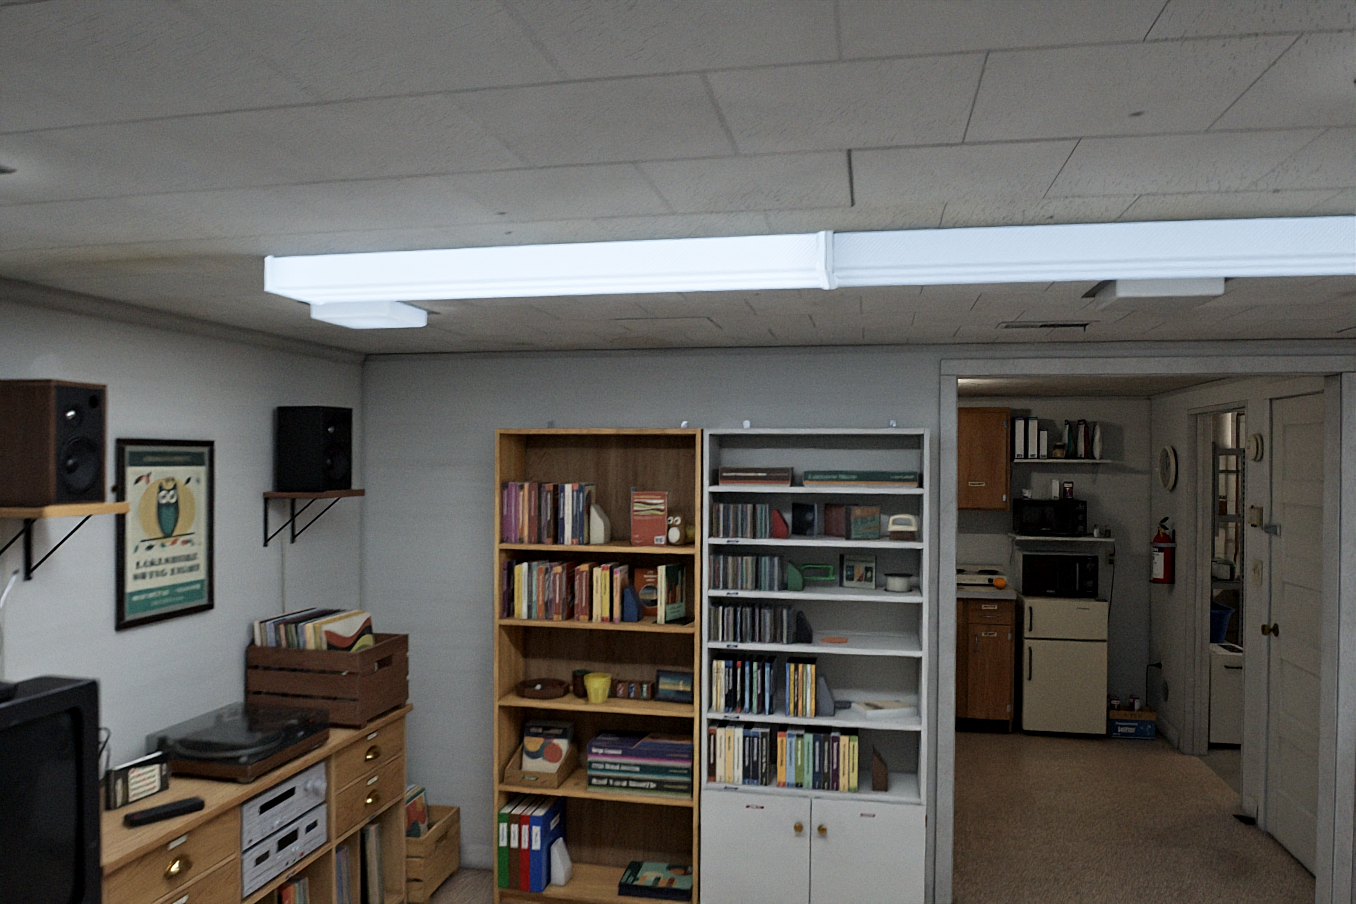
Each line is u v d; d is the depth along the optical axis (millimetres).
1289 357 3400
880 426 3712
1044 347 3581
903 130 1290
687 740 3729
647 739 3739
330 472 3515
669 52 1047
